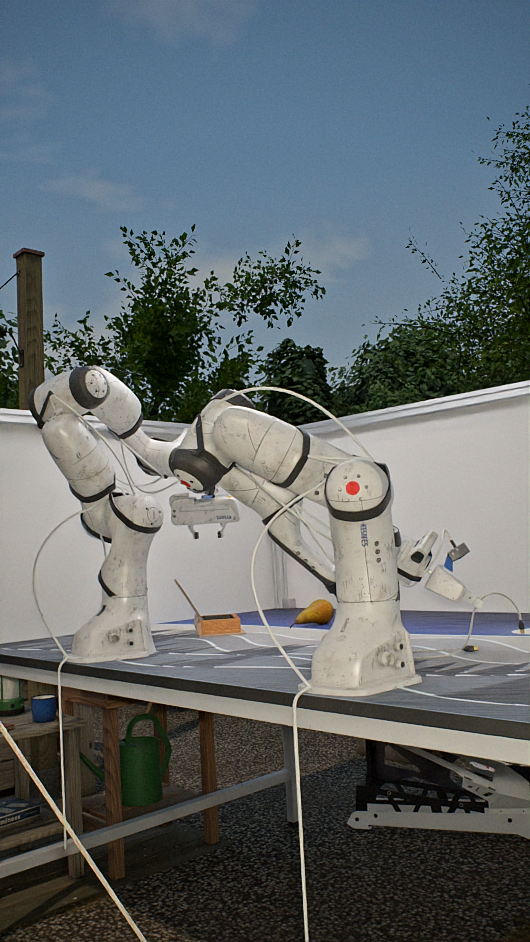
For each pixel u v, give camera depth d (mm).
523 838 2793
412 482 2736
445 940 2112
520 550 2443
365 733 1234
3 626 2363
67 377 1873
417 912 2284
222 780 3713
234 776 3768
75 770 2691
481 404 2546
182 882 2585
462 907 2297
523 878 2466
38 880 2650
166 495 2830
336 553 1418
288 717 1352
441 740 1136
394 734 1195
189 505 2290
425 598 2687
